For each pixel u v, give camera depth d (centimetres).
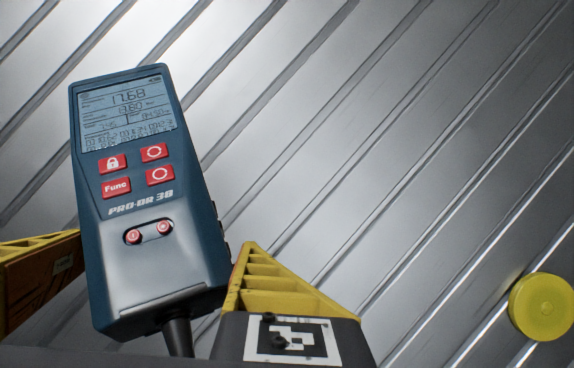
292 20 38.7
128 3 38.6
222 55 38.3
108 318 13.3
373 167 39.1
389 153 39.2
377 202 39.2
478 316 39.8
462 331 39.7
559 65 40.4
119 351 37.6
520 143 40.1
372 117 39.1
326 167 38.9
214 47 38.2
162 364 5.8
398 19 39.3
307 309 10.5
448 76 39.6
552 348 40.3
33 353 5.8
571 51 40.5
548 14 41.6
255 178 38.4
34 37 37.1
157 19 37.9
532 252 40.2
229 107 38.3
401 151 39.3
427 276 39.5
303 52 39.9
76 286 37.4
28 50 37.1
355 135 39.0
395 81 39.3
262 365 6.0
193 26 38.1
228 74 38.3
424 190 39.5
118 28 37.6
